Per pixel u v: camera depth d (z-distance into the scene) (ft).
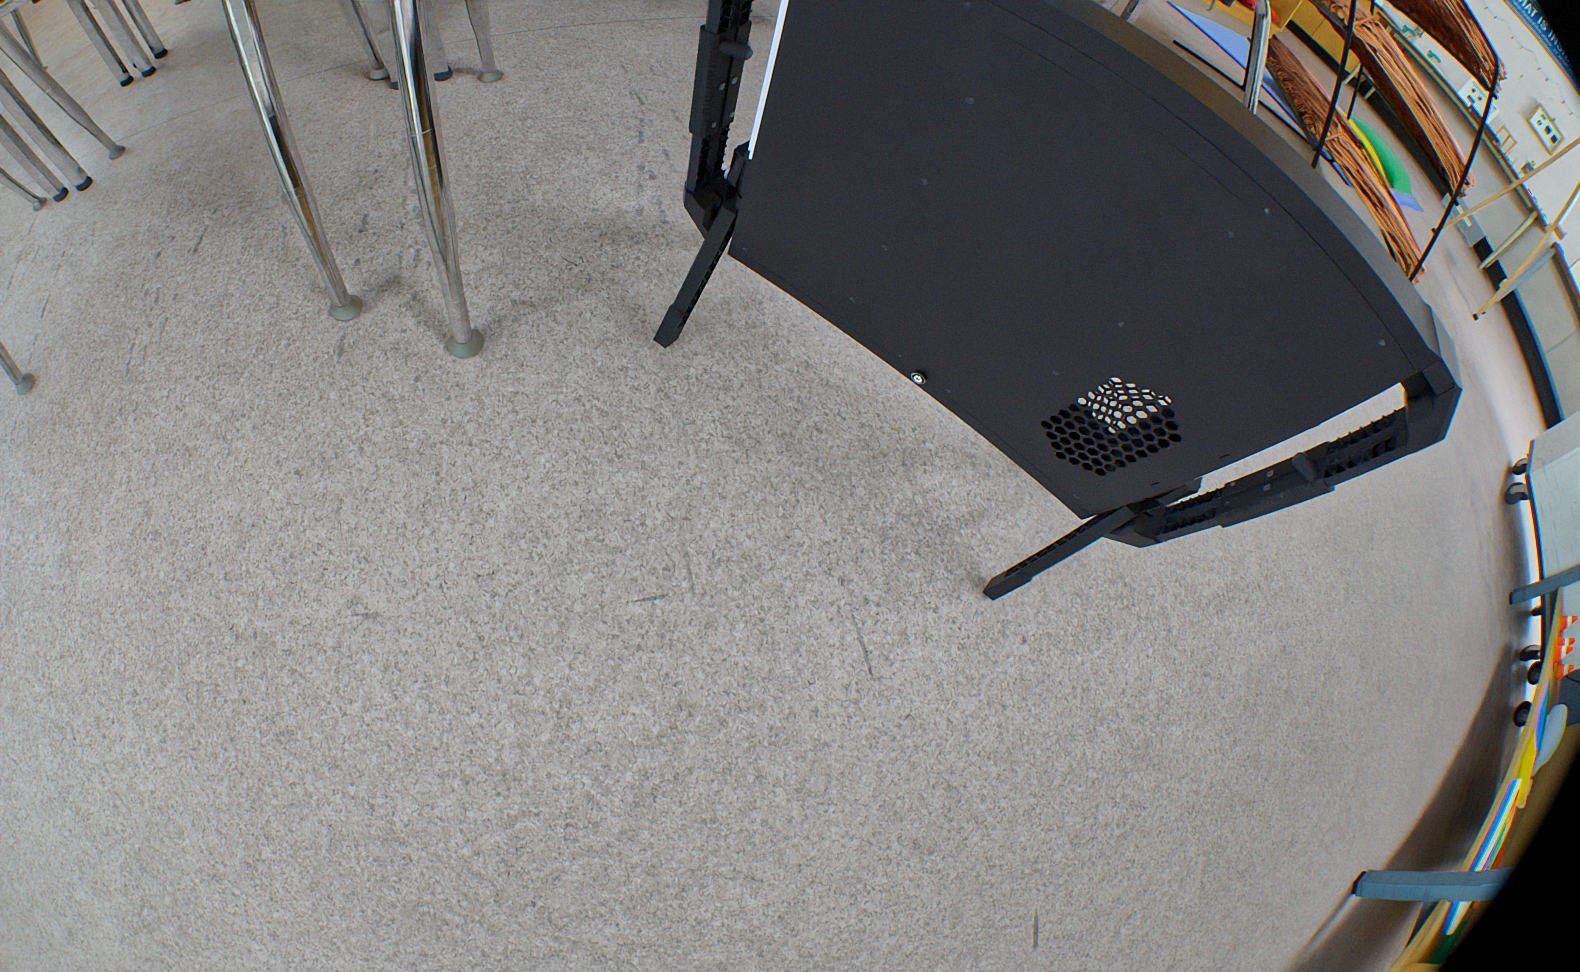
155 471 1.565
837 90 0.870
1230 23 4.302
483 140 2.123
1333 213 0.392
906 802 1.221
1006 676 1.350
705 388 1.693
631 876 1.156
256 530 1.503
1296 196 0.411
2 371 1.717
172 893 1.008
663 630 1.424
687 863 1.171
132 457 1.581
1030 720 1.292
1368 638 1.228
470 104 2.226
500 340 1.751
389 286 1.834
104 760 1.172
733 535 1.524
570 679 1.372
